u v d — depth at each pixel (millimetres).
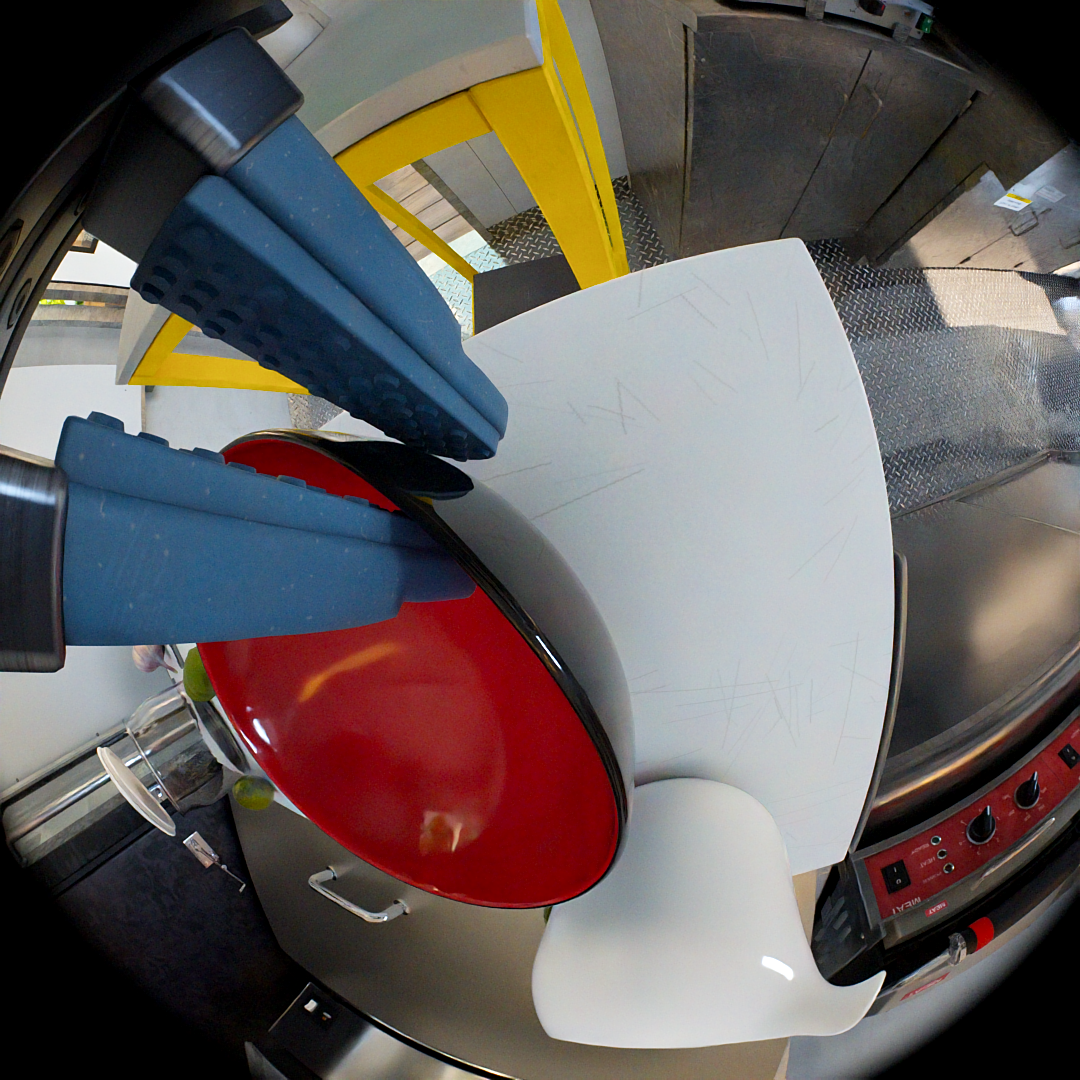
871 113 177
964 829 103
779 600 87
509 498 102
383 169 92
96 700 340
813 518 82
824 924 170
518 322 92
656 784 95
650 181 667
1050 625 174
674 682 99
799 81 173
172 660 260
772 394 79
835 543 81
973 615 327
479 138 562
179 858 157
